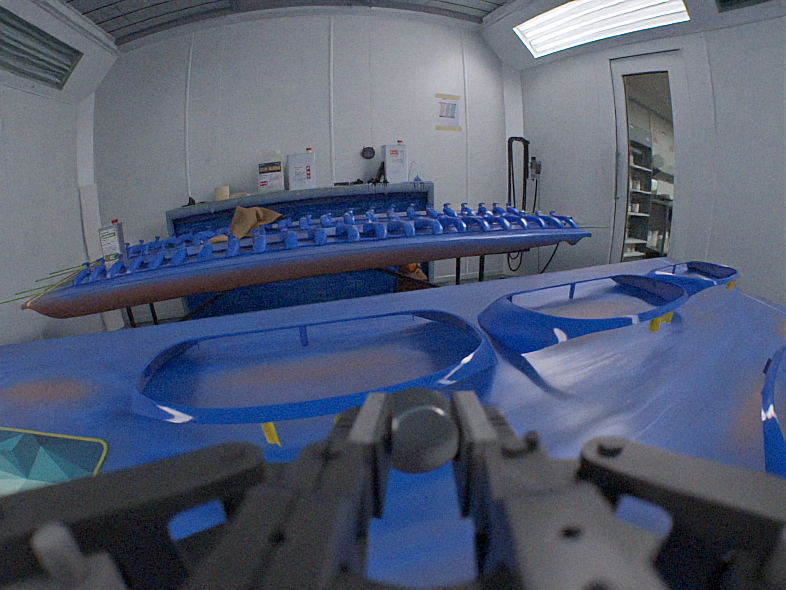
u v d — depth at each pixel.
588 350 0.379
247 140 2.094
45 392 0.243
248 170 2.178
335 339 0.441
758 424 0.166
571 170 2.153
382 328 0.470
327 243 1.035
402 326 0.474
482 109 2.539
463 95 2.448
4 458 0.121
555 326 0.356
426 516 0.188
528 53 2.072
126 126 1.669
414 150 2.510
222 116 1.959
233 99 1.937
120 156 1.738
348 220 1.388
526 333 0.385
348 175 2.430
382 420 0.073
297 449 0.251
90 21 0.830
